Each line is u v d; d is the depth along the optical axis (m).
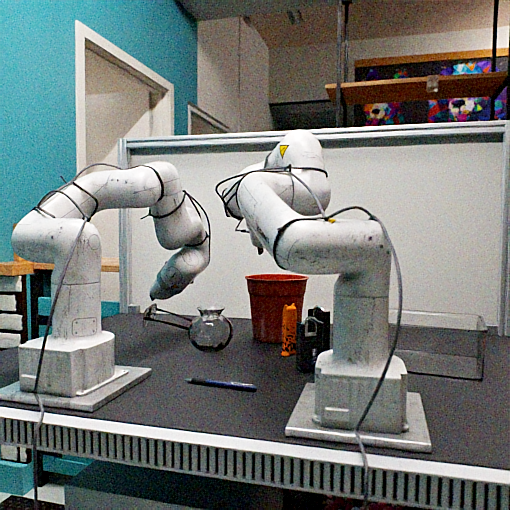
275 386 0.811
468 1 4.555
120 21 2.637
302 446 0.595
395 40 5.417
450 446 0.591
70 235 0.751
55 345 0.744
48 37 2.085
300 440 0.606
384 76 5.466
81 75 2.295
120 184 0.907
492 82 2.816
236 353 1.023
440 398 0.761
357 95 3.123
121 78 3.403
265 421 0.664
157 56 3.067
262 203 0.678
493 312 1.246
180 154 1.448
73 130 2.270
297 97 5.760
